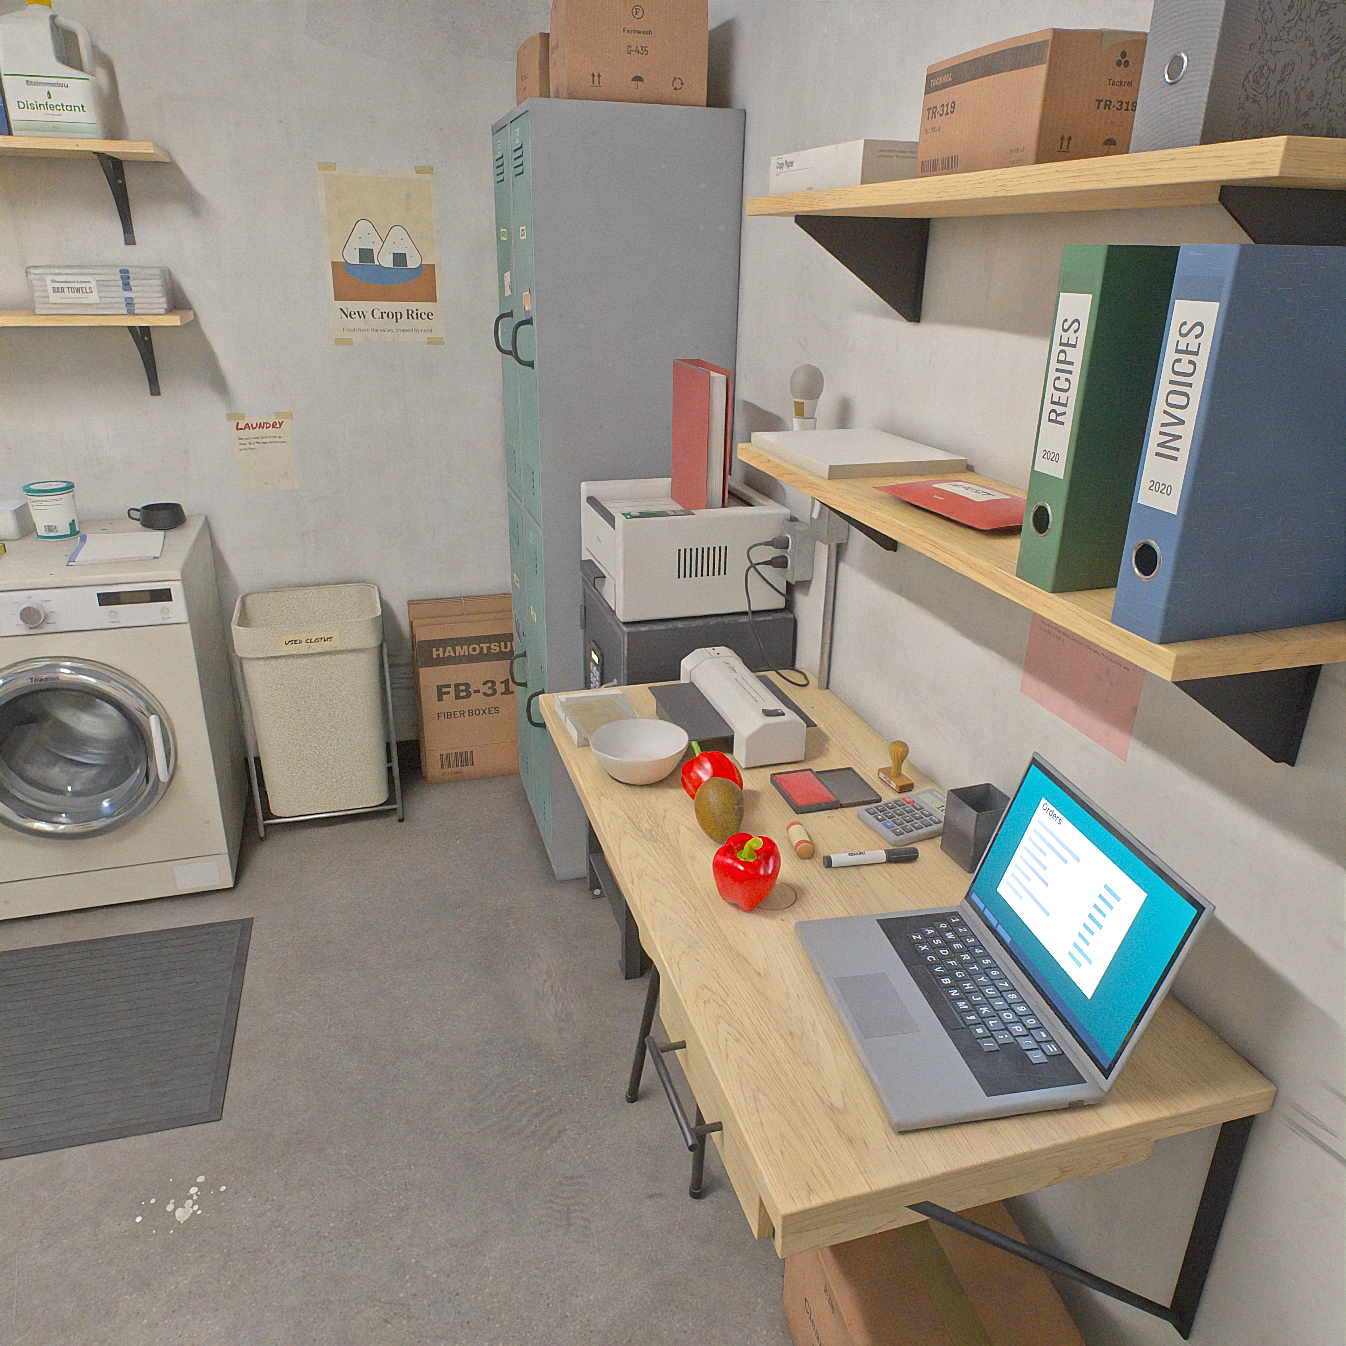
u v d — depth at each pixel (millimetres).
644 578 2015
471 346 2865
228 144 2532
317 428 2828
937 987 1173
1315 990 1011
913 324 1600
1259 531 817
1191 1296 1208
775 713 1693
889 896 1369
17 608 2239
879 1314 1336
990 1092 1029
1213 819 1115
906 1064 1063
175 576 2311
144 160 2482
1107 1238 1358
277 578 2943
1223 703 963
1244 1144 1110
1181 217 1078
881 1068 1057
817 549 2015
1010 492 1354
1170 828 1178
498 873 2732
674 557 2017
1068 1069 1059
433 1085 2037
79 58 2388
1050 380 918
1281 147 675
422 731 3133
